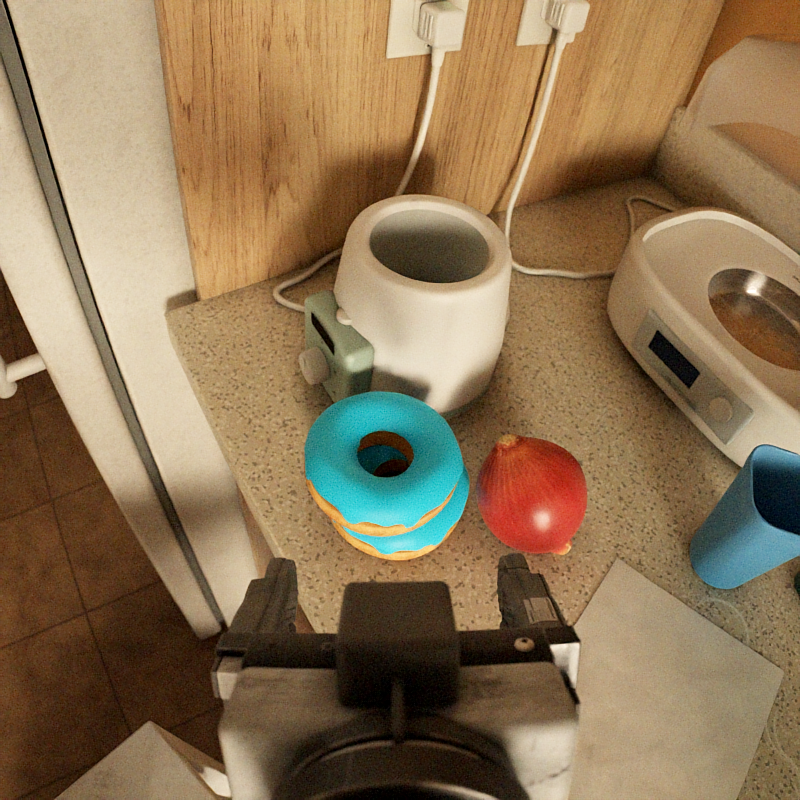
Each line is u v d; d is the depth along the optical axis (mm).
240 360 484
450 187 584
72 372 521
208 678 1146
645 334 488
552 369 514
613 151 676
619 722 338
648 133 685
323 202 515
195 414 659
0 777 960
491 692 158
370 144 495
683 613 386
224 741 144
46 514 1314
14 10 300
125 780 428
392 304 379
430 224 442
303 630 777
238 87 395
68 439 1446
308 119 446
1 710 1034
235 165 442
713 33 607
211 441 710
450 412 450
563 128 603
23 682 1075
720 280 528
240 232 491
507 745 145
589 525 425
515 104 544
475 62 485
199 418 668
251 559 995
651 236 523
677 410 501
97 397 560
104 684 1104
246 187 462
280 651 180
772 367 442
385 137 498
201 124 401
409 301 374
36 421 1465
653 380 509
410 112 491
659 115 670
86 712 1063
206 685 1136
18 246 408
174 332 494
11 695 1055
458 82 492
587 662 361
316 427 368
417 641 150
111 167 408
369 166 512
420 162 539
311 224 526
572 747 146
